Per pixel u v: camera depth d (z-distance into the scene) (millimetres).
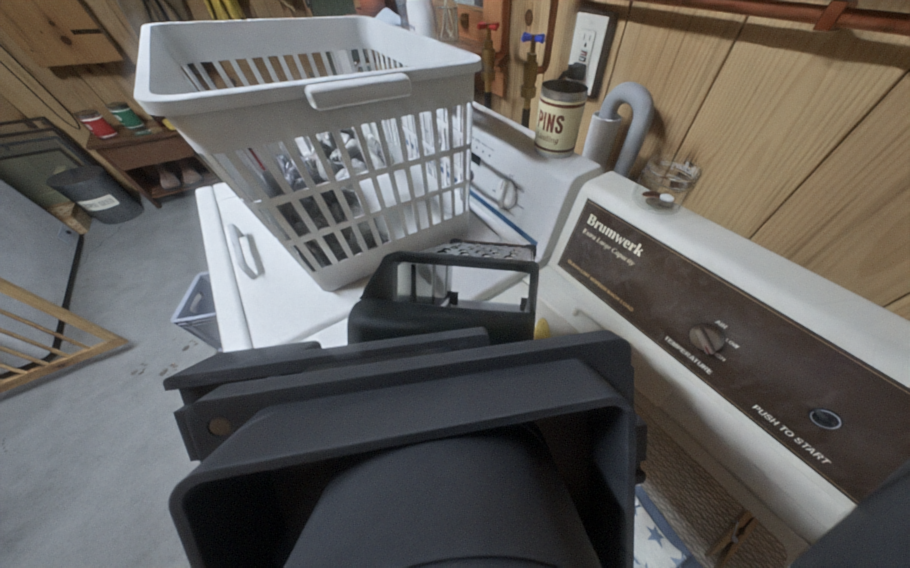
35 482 1009
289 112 287
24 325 1242
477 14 768
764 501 319
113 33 1729
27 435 1102
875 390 272
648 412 376
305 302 465
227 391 62
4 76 1605
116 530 936
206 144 267
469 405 56
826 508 316
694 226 379
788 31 351
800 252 439
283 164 607
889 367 262
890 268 374
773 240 459
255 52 514
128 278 1630
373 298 126
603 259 454
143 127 1894
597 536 80
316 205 512
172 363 1313
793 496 322
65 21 1551
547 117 450
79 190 1739
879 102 333
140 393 1221
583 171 468
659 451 343
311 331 436
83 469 1039
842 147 360
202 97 240
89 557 893
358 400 61
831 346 286
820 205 399
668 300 395
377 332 105
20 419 1137
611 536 71
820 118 363
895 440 271
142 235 1871
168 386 73
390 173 400
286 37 527
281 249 545
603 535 75
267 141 292
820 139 371
